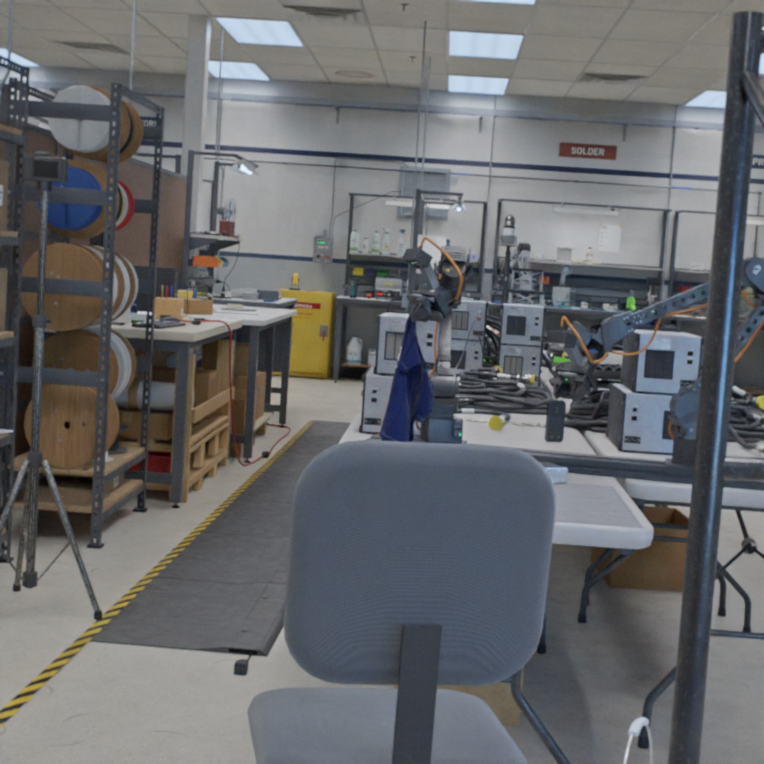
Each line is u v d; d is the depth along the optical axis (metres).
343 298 13.519
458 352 6.210
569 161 14.037
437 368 3.667
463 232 14.151
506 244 14.141
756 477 1.212
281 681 4.023
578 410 4.599
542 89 13.458
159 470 6.789
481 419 4.598
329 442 9.208
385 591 2.098
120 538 5.822
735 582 4.882
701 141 13.957
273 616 4.657
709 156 13.966
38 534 5.794
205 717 3.672
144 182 8.930
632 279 14.112
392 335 4.059
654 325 11.425
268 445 8.913
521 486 2.087
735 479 1.215
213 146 14.195
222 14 10.362
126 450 6.220
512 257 13.500
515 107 14.015
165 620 4.576
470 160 14.084
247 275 14.296
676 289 14.026
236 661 4.071
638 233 14.068
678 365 4.027
